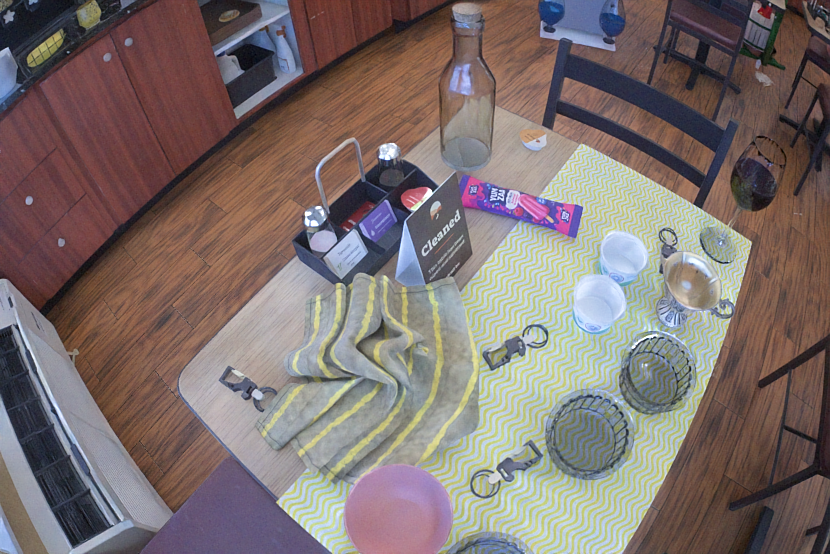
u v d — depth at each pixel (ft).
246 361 2.066
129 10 3.951
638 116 6.598
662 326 2.017
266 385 1.997
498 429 1.831
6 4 3.412
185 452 4.196
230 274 5.376
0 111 3.211
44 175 4.163
